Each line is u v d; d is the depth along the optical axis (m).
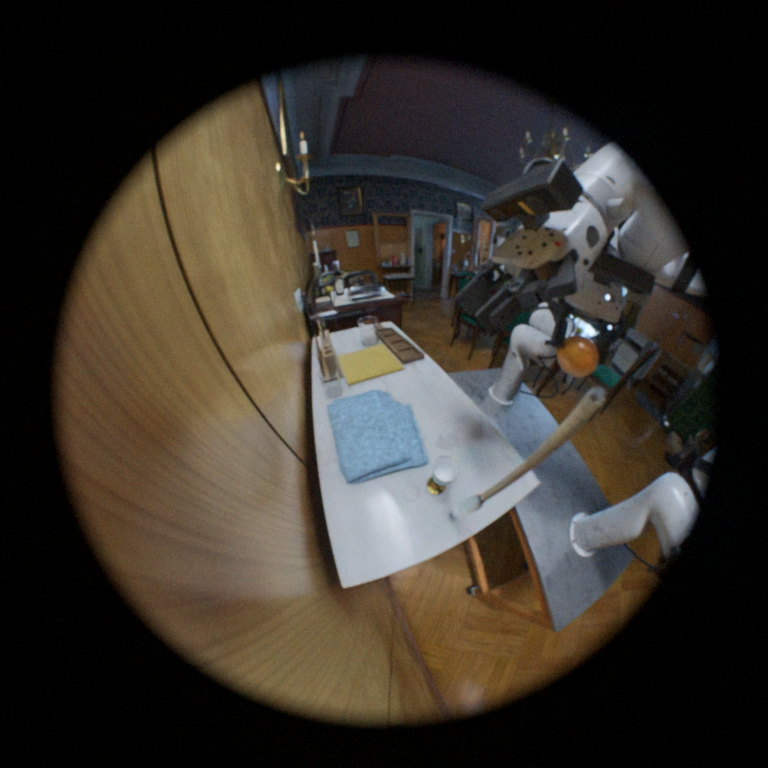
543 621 0.130
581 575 0.158
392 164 1.802
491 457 0.302
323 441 0.355
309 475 0.304
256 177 0.188
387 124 0.821
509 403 0.615
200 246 0.090
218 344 0.130
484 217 2.831
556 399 1.428
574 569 0.178
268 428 0.206
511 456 0.297
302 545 0.166
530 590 0.430
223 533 0.073
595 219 0.052
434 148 1.267
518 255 0.113
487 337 2.493
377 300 0.874
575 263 0.083
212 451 0.096
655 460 0.584
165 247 0.051
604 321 0.138
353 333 0.757
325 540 0.241
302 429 0.358
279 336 0.342
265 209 0.272
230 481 0.104
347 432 0.334
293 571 0.120
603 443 0.944
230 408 0.134
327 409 0.424
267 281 0.296
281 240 0.445
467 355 2.093
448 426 0.368
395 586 0.584
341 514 0.246
